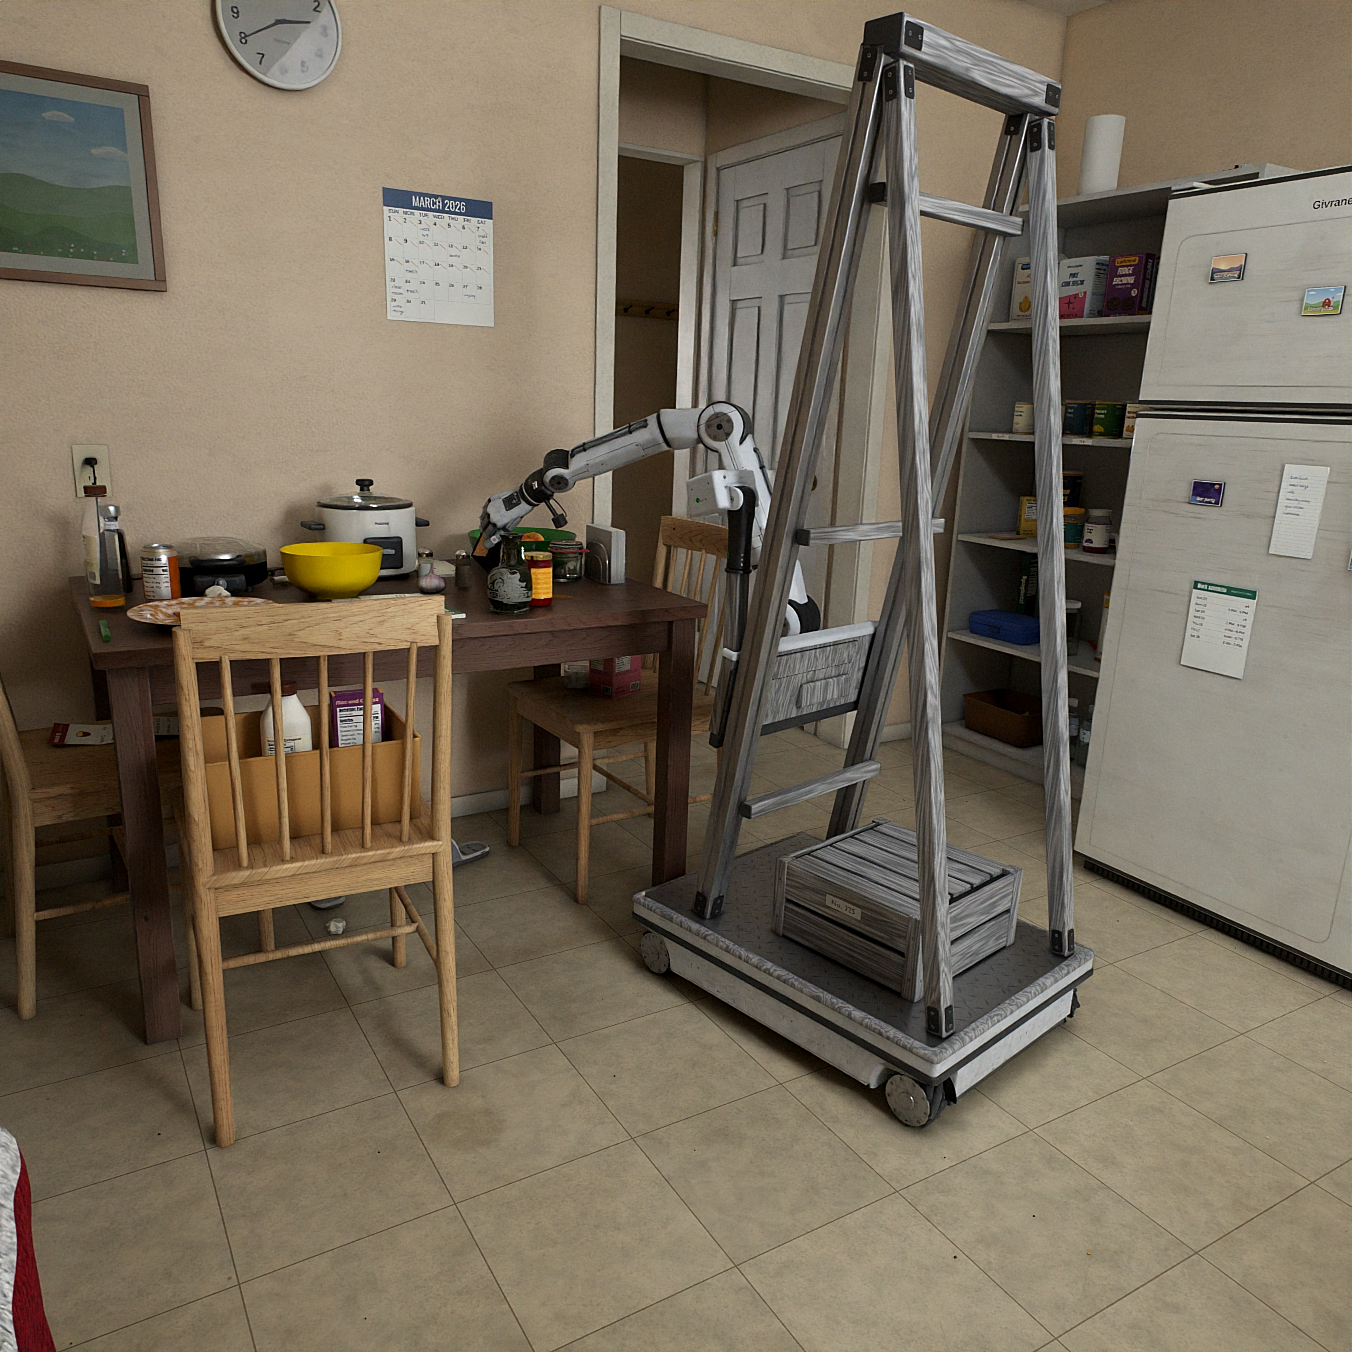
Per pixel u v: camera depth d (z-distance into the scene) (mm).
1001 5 3384
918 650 1687
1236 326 2337
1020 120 1858
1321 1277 1540
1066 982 2028
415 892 2600
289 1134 1749
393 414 2714
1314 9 2891
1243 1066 2028
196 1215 1575
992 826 3144
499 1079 1906
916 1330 1423
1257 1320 1462
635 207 5305
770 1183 1677
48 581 2411
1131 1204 1664
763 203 3895
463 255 2707
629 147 4002
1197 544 2466
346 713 1947
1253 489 2341
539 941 2388
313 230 2517
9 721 1905
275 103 2416
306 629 1553
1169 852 2613
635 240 5346
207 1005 1666
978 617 3715
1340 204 2135
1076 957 2059
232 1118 1720
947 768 3635
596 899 2597
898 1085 1815
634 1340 1392
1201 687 2494
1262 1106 1913
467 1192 1636
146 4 2252
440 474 2813
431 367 2734
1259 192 2267
